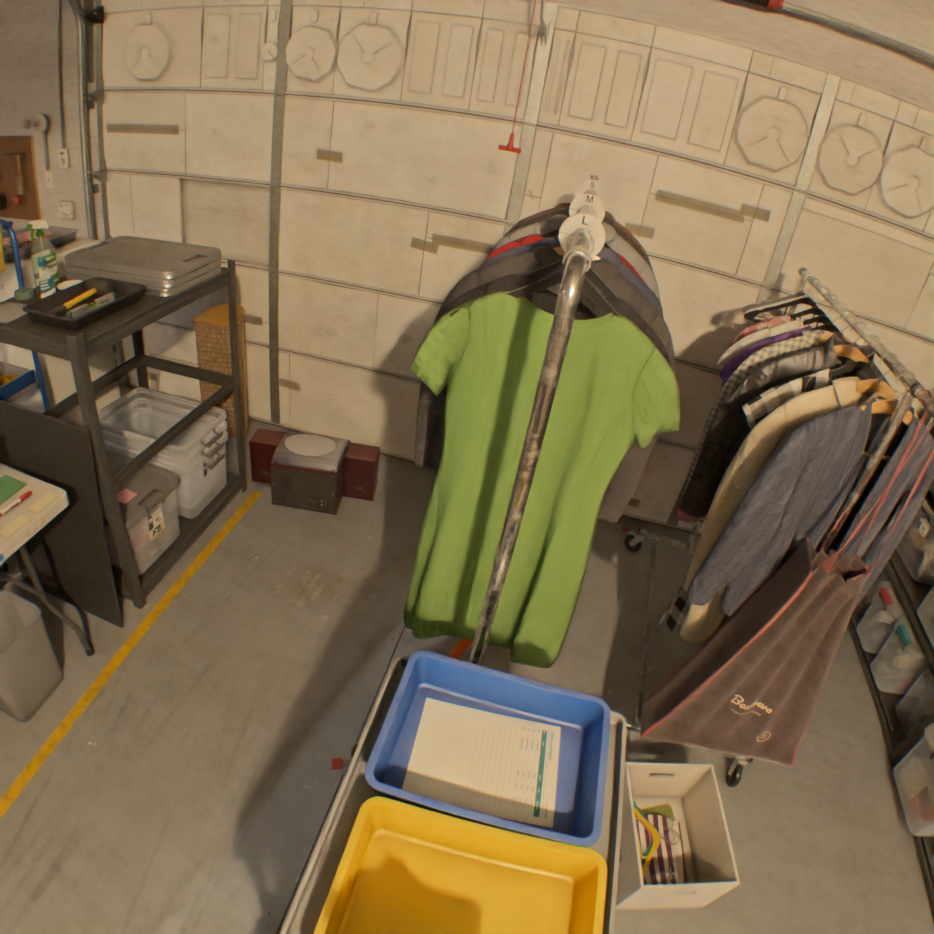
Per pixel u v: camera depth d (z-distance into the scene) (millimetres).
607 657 2343
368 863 808
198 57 2413
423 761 983
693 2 1917
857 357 1489
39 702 1686
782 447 1239
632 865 1413
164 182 2798
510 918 758
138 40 2391
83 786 1515
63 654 1903
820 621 1275
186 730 1777
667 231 2388
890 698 2170
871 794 1819
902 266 2166
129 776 1588
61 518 1894
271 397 3357
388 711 980
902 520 1313
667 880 1493
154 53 2415
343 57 2286
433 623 1571
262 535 2664
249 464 3109
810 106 1967
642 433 1163
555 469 1264
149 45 2396
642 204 2356
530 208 2484
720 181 2222
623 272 1347
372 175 2565
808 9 1739
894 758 1932
